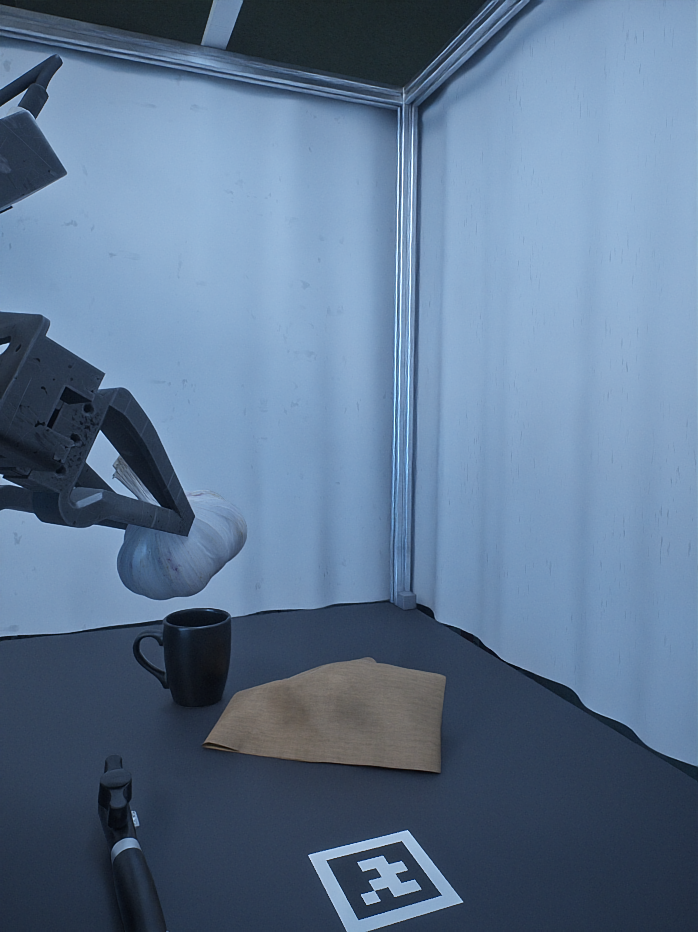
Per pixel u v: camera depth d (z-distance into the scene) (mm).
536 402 910
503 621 976
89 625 1096
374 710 701
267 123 1154
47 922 468
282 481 1202
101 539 1099
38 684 874
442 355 1138
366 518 1255
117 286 1088
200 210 1115
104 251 1075
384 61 2734
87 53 1042
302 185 1176
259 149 1153
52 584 1066
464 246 1083
